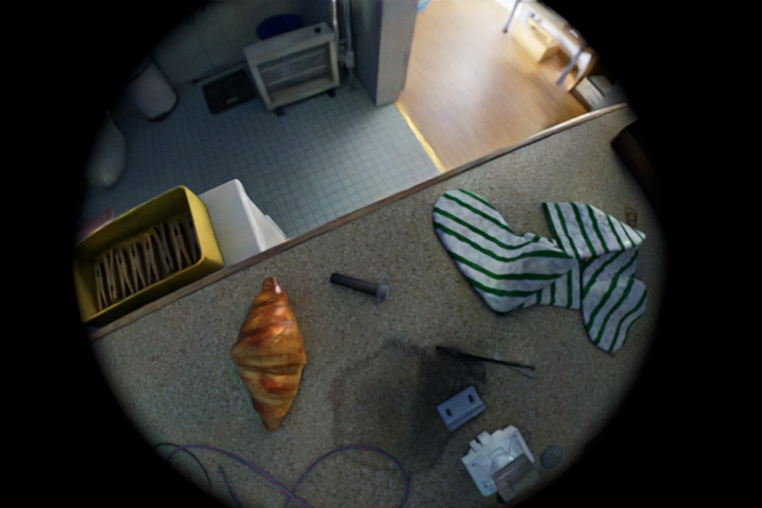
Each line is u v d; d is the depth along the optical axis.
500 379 0.240
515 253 0.261
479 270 0.265
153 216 0.309
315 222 1.247
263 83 1.316
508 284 0.245
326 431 0.223
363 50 1.291
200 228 0.286
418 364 0.243
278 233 0.499
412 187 0.299
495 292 0.254
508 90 1.558
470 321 0.256
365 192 1.302
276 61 1.237
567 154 0.323
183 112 1.439
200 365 0.236
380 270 0.269
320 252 0.273
